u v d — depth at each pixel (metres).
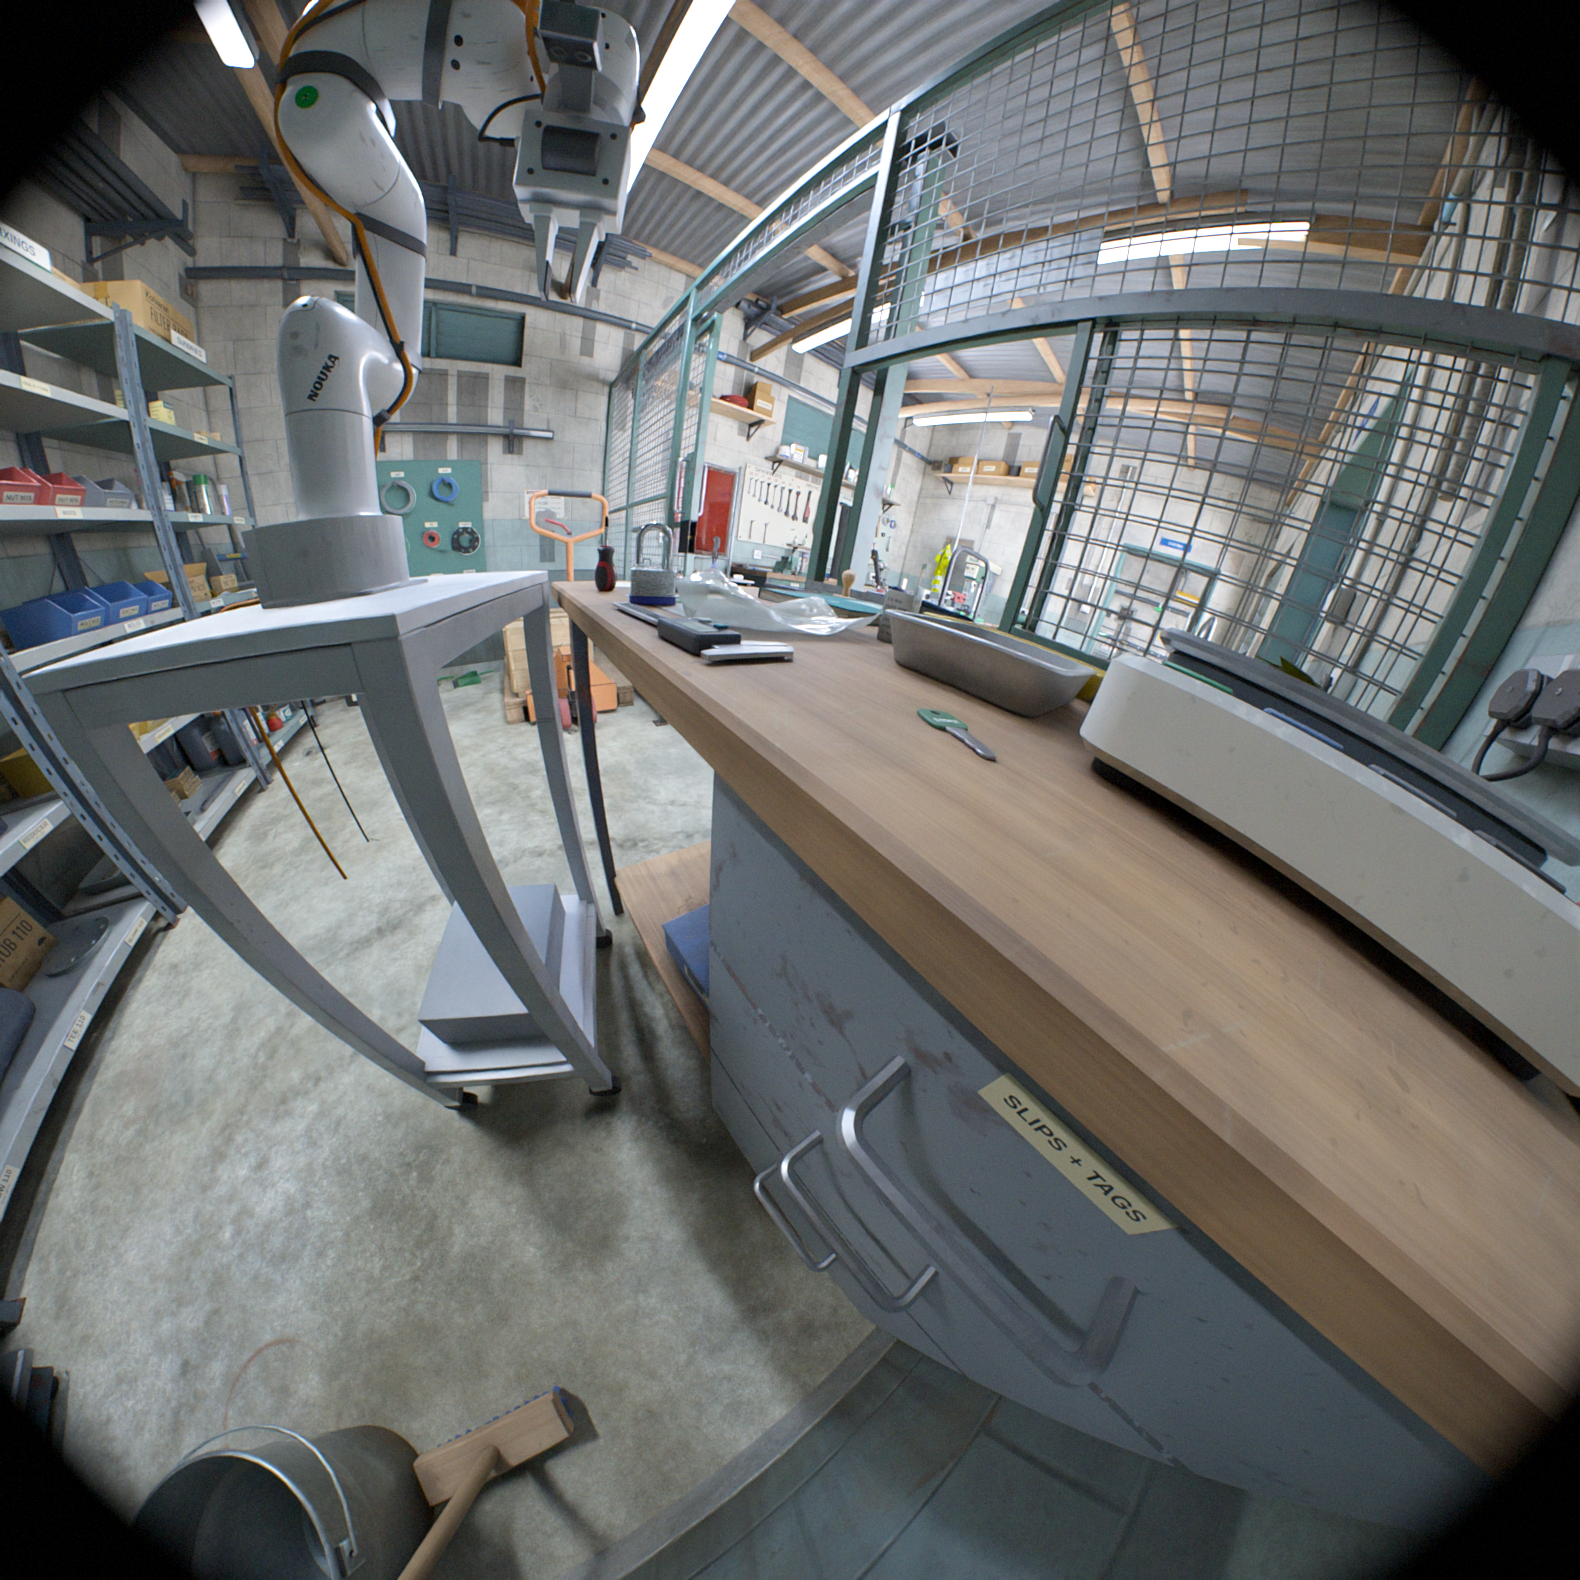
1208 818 0.117
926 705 0.202
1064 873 0.092
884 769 0.126
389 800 1.209
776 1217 0.298
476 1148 0.481
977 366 2.222
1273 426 1.030
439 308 1.065
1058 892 0.085
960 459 3.480
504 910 0.313
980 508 3.692
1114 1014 0.056
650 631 0.260
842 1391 0.246
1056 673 0.197
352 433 0.170
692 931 0.781
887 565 4.602
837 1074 0.177
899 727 0.164
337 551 0.198
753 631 0.309
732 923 0.235
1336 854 0.075
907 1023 0.125
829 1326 0.358
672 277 1.618
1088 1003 0.060
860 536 0.870
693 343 1.135
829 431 3.194
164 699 0.096
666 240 1.309
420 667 0.188
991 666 0.223
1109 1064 0.054
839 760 0.126
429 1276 0.280
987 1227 0.108
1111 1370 0.056
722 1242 0.462
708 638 0.212
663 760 1.845
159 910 0.427
